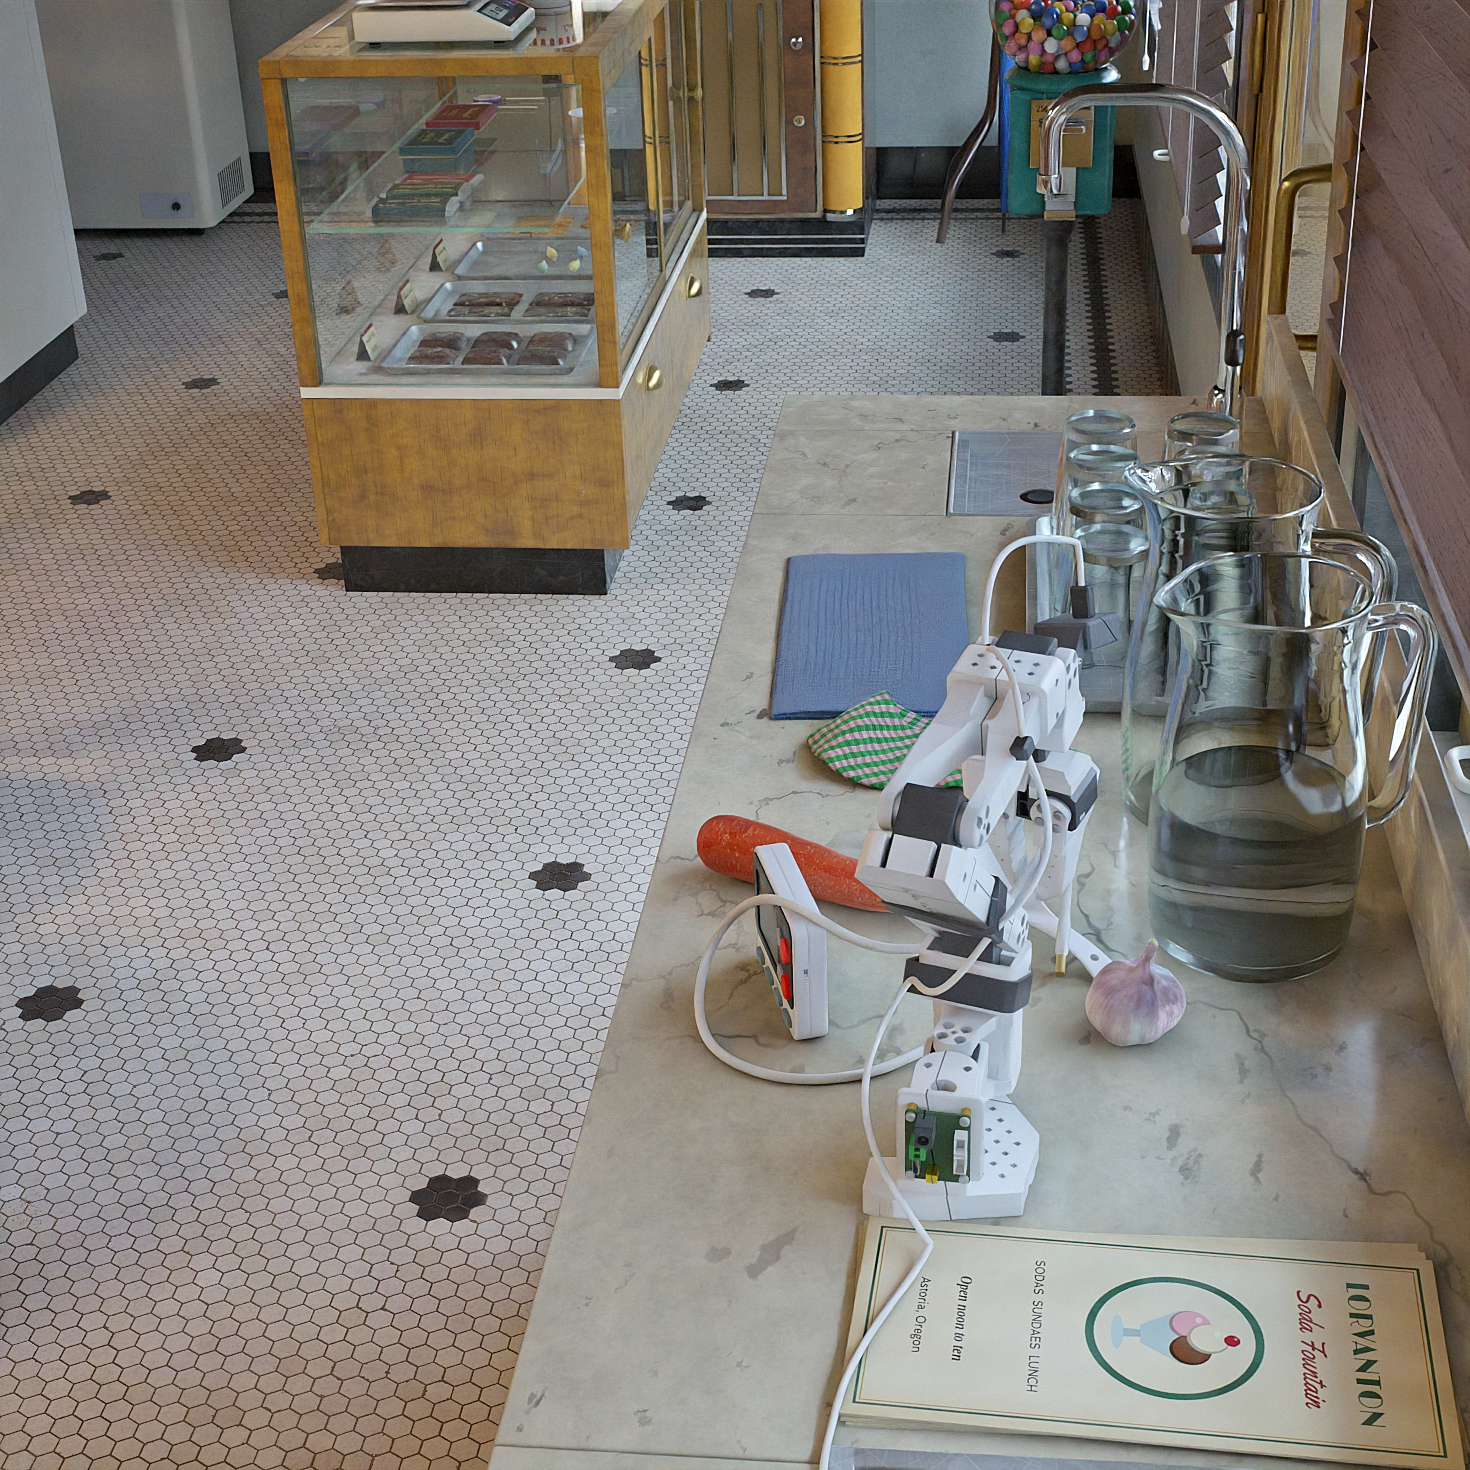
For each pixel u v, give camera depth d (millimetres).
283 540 4396
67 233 5338
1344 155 2263
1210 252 3642
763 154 5922
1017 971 1177
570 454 3968
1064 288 3709
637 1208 1186
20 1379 2368
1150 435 2184
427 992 2985
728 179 5968
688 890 1468
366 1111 2759
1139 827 1520
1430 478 1588
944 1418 1039
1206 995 1342
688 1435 1042
